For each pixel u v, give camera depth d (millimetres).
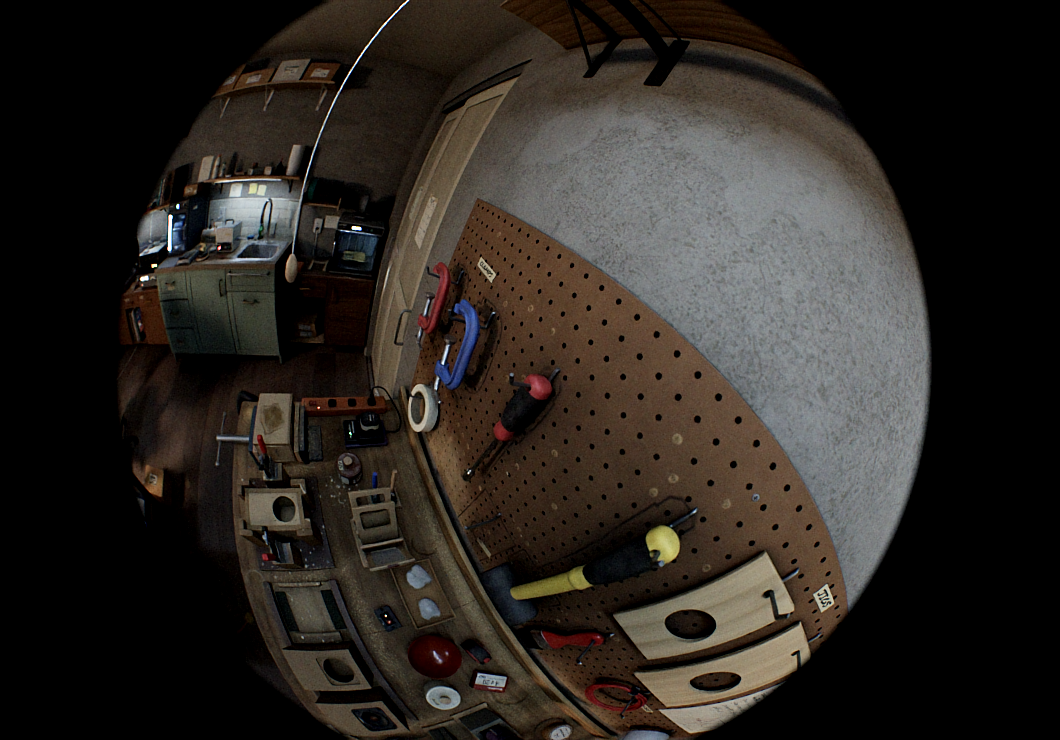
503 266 371
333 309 1582
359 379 1806
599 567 171
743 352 159
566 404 277
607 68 213
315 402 614
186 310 545
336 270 1432
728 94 99
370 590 354
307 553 320
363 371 1888
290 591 217
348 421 645
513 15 288
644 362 210
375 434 655
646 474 201
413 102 1073
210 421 706
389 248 1480
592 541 238
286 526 283
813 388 105
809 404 108
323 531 389
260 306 1057
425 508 610
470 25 371
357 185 1350
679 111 160
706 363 166
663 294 217
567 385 277
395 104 1018
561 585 201
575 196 295
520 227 342
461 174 634
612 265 260
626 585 195
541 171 344
